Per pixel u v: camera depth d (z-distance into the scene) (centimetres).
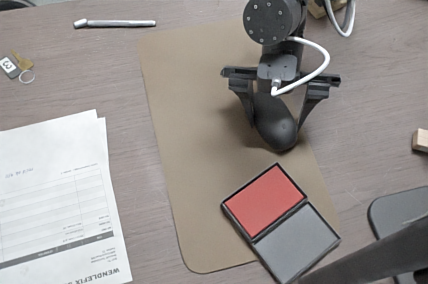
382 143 65.5
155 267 56.3
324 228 58.5
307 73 58.0
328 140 65.5
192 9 76.7
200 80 69.3
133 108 67.1
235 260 56.6
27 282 54.8
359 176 62.9
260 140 64.7
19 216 58.6
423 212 59.4
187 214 59.2
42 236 57.5
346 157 64.3
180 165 62.5
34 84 68.6
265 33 48.6
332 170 63.3
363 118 67.4
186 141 64.3
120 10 76.1
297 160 63.4
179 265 56.5
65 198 60.0
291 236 57.9
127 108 67.1
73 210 59.2
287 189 59.8
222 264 56.3
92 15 75.4
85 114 66.1
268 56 51.6
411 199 60.2
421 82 70.9
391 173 63.3
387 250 24.6
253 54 72.0
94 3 76.7
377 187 62.2
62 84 68.7
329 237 58.0
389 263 24.7
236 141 64.5
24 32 73.3
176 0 77.6
